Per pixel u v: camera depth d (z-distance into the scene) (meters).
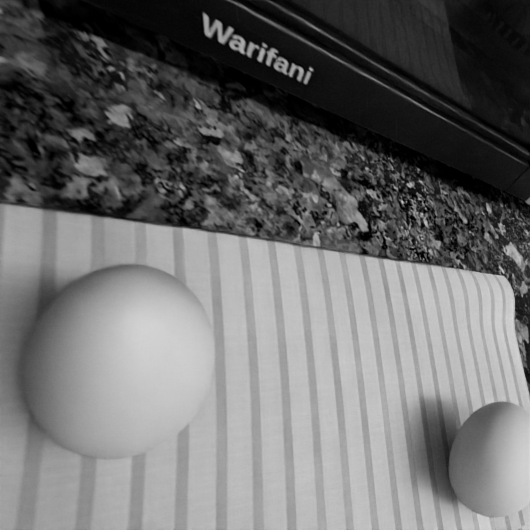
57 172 0.144
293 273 0.191
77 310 0.094
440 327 0.245
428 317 0.241
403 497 0.190
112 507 0.123
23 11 0.154
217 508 0.141
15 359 0.120
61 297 0.098
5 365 0.118
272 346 0.173
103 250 0.144
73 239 0.139
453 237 0.289
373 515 0.178
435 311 0.247
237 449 0.151
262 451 0.156
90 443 0.103
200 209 0.174
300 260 0.196
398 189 0.266
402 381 0.212
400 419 0.204
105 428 0.101
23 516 0.111
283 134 0.218
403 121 0.235
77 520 0.117
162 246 0.157
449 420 0.225
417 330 0.232
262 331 0.172
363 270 0.220
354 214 0.233
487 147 0.271
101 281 0.098
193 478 0.139
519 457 0.175
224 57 0.179
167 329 0.103
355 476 0.178
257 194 0.195
